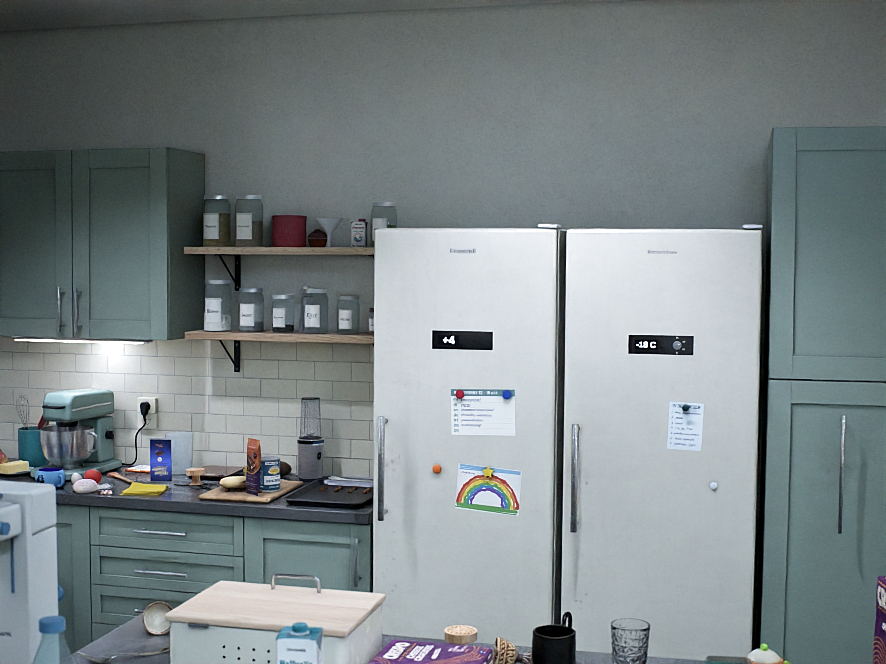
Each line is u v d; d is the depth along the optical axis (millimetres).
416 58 4516
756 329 3627
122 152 4469
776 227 3634
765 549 3692
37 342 4963
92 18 4671
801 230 3624
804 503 3664
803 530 3668
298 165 4652
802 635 3685
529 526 3829
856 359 3597
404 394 3907
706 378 3671
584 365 3760
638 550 3749
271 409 4724
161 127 4785
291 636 1979
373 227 4424
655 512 3730
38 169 4568
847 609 3648
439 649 2386
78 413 4575
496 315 3820
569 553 3802
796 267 3634
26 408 4993
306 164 4644
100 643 2612
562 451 3993
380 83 4555
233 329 4731
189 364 4799
